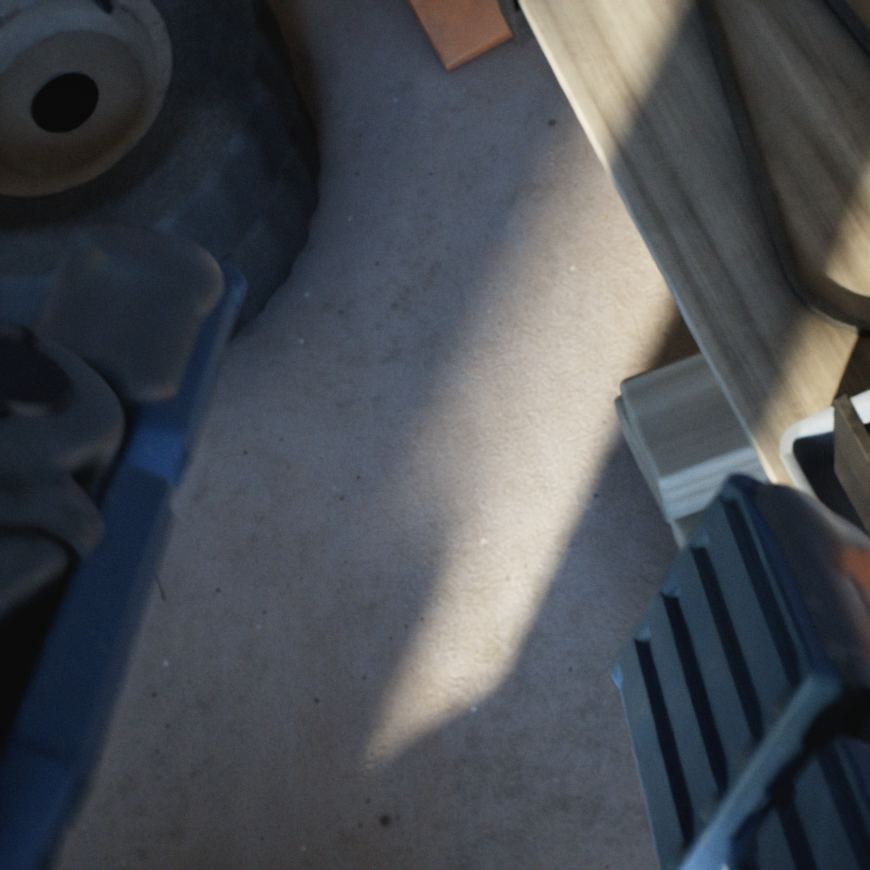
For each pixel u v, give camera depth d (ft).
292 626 4.605
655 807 0.409
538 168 4.976
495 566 4.533
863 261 3.485
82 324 0.353
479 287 4.871
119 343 0.347
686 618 0.437
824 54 3.691
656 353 4.660
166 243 0.396
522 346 4.766
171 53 4.584
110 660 0.262
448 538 4.596
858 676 0.366
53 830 0.258
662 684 0.436
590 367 4.691
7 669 0.278
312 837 4.370
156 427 0.334
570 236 4.864
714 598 0.424
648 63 3.789
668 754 0.416
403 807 4.343
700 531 0.443
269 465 4.811
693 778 0.395
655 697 0.437
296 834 4.383
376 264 4.982
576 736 4.307
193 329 0.371
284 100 4.618
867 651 0.375
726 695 0.394
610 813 4.215
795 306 3.482
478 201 4.982
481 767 4.334
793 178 3.595
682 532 4.140
